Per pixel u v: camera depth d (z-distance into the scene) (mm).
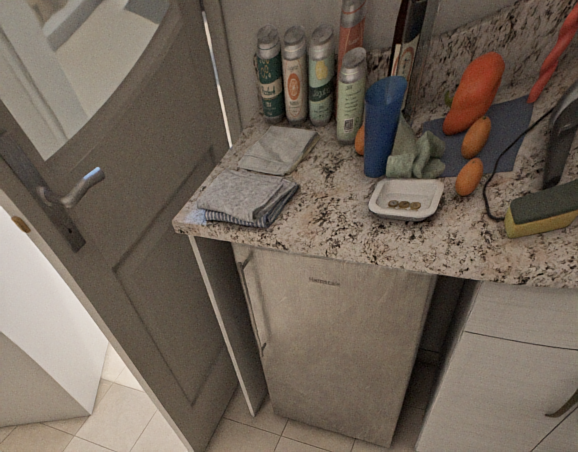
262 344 1253
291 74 1003
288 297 1032
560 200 707
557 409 971
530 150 846
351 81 901
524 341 845
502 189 806
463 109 889
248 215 818
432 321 1541
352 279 901
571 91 821
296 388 1390
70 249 818
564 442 1060
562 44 869
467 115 892
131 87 922
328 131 1036
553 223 711
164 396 1254
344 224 823
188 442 1475
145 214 992
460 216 786
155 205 1019
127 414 1783
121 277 975
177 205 1112
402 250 755
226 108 1206
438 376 1286
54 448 1731
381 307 935
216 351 1530
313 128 1054
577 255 682
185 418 1412
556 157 775
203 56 1122
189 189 1148
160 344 1187
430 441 1313
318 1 1007
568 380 889
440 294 1426
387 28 985
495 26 932
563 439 1052
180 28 1044
